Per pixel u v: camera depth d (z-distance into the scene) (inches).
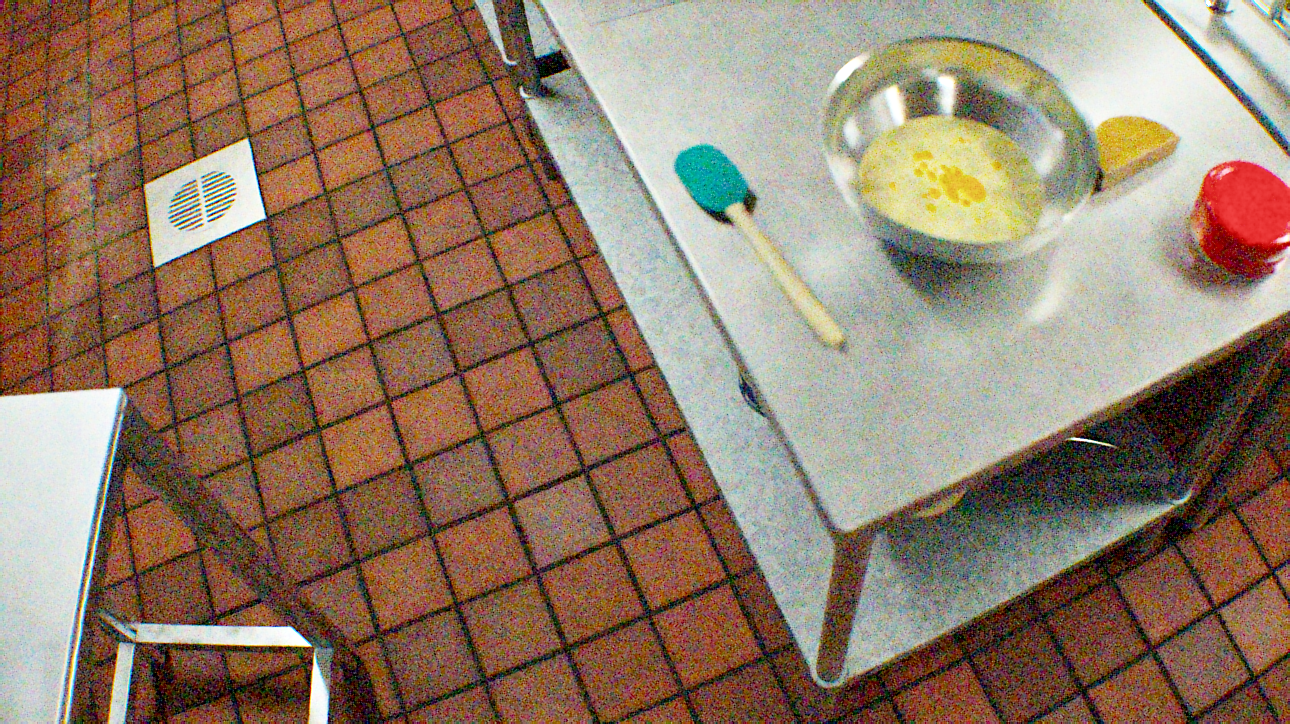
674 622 75.04
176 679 75.44
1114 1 53.27
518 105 95.54
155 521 82.68
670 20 54.53
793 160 48.75
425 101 104.30
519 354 87.70
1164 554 73.52
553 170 96.29
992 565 64.16
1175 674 68.78
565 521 79.79
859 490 40.16
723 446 70.18
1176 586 72.13
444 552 79.30
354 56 109.29
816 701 65.45
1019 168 46.49
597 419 83.96
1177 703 67.66
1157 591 72.15
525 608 76.52
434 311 90.75
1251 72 49.96
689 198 48.10
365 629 76.62
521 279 91.61
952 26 52.78
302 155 102.36
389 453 84.08
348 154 101.60
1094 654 70.40
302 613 65.31
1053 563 63.74
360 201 98.17
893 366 42.75
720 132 50.03
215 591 79.05
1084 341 42.51
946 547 65.10
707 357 73.75
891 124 48.24
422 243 94.74
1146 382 41.26
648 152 49.76
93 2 123.03
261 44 112.59
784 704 71.24
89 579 41.56
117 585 79.98
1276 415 59.08
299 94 107.27
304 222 97.60
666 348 74.41
